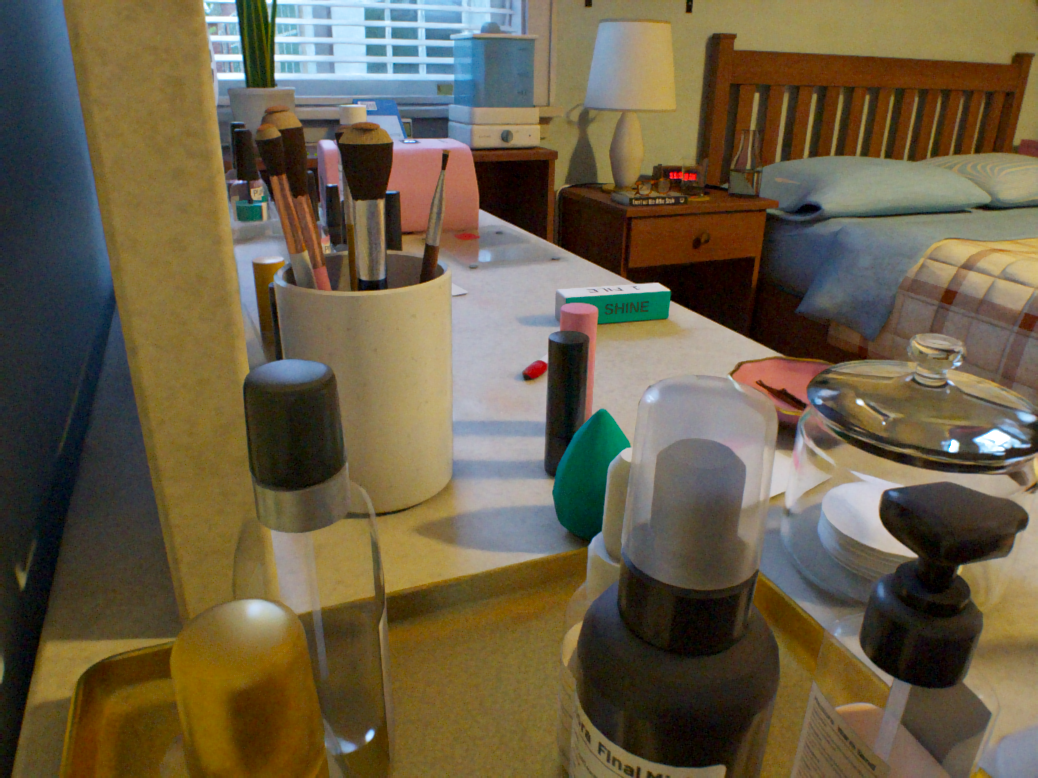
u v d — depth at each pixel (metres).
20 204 0.403
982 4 2.681
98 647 0.263
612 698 0.124
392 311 0.308
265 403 0.166
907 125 2.687
